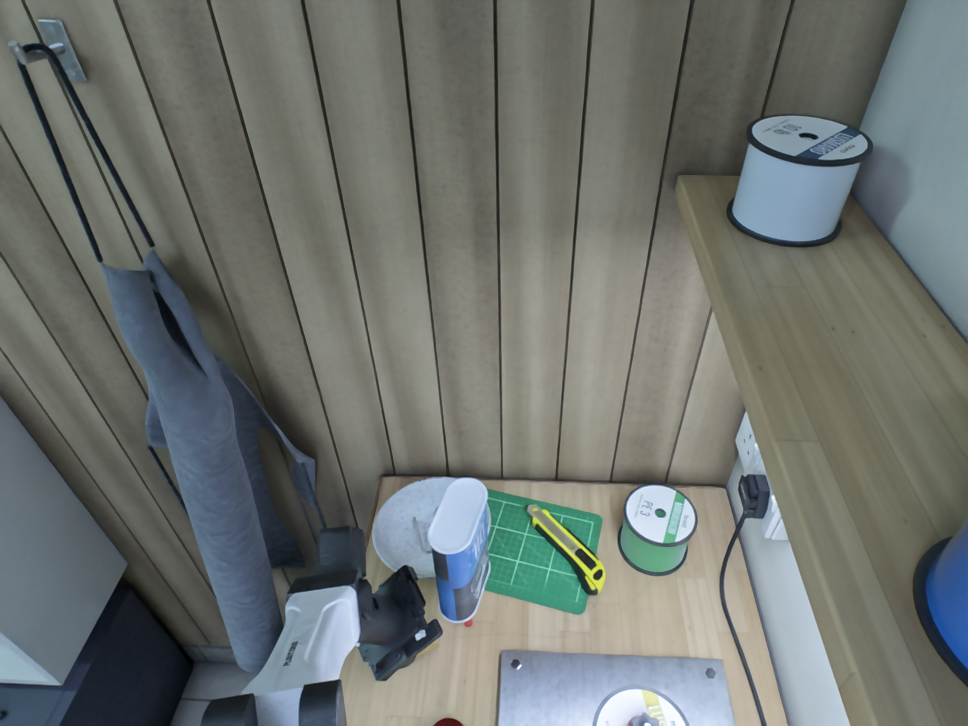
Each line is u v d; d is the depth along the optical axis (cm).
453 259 81.3
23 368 98.2
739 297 53.9
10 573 105.4
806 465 40.4
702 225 63.0
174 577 140.0
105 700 133.4
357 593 63.9
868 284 55.2
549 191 74.4
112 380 99.1
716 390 94.5
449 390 97.1
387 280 83.9
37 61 67.1
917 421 43.1
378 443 106.3
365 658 78.2
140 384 99.7
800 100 66.2
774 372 46.9
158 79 67.8
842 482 39.3
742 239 60.9
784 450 41.3
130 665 141.6
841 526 37.0
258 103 69.0
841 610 33.2
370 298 86.1
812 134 58.7
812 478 39.6
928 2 56.4
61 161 68.1
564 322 87.3
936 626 32.1
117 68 67.2
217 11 63.1
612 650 87.8
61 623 117.3
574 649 87.9
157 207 78.2
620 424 100.8
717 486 108.5
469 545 70.7
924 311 52.3
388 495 107.5
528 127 69.4
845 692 31.6
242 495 94.5
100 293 87.6
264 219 78.6
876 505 38.1
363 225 78.5
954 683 30.4
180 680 162.6
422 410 100.4
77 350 95.1
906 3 59.8
